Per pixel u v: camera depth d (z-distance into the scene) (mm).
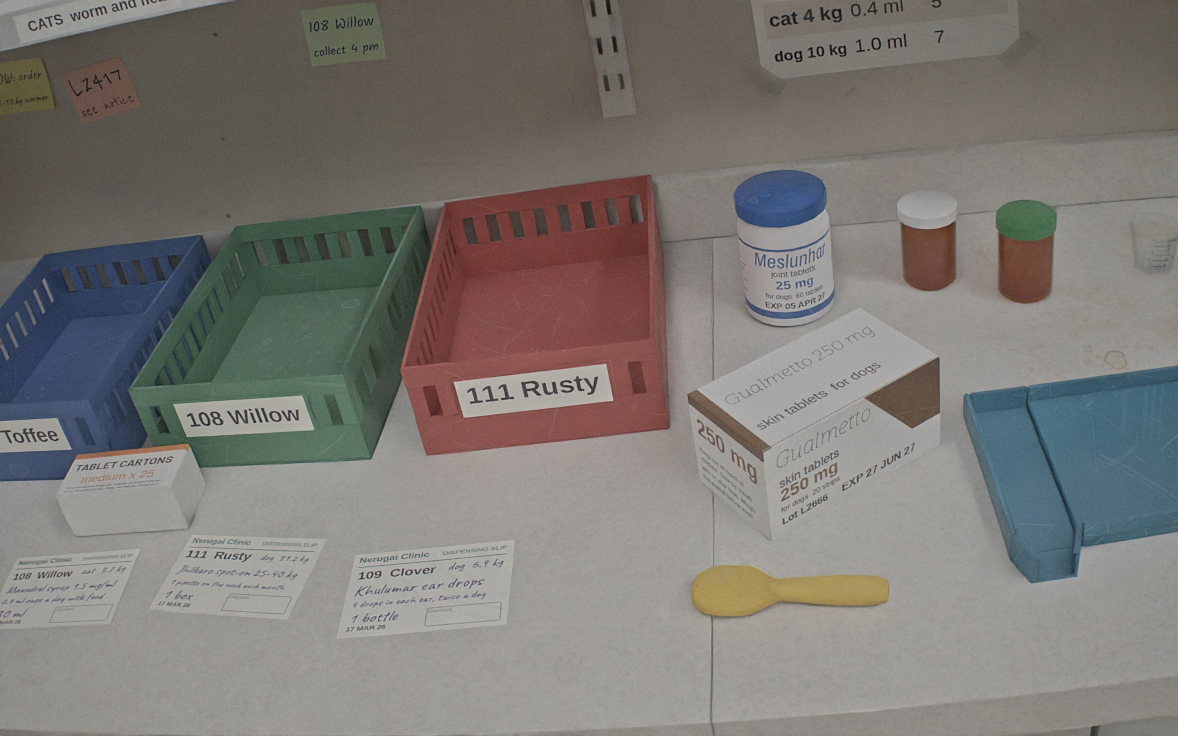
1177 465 747
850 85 1010
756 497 764
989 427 819
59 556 870
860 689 665
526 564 793
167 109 1066
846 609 715
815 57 999
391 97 1047
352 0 1000
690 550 779
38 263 1110
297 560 828
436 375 861
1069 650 657
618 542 795
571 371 854
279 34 1021
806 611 720
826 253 933
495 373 857
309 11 1006
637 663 710
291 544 843
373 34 1016
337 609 785
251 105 1059
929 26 974
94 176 1109
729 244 1073
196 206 1120
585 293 1040
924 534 753
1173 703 639
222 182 1104
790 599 720
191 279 1067
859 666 679
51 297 1170
